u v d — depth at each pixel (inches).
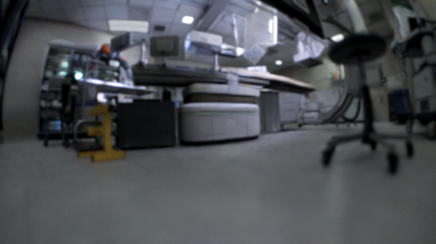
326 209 10.69
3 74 24.72
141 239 8.48
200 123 60.18
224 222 11.29
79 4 78.81
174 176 23.69
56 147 46.39
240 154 40.12
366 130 21.30
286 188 16.83
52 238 4.61
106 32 135.78
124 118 49.91
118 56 78.72
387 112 133.21
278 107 112.32
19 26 26.88
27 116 68.12
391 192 8.59
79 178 18.42
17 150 25.13
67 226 7.01
